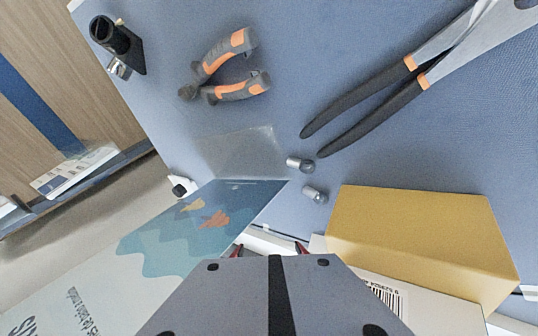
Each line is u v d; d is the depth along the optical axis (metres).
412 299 0.190
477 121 0.170
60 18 0.726
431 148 0.200
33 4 0.668
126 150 0.738
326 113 0.217
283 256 0.109
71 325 0.173
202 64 0.247
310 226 0.394
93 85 0.837
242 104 0.283
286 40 0.203
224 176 0.434
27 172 0.715
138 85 0.377
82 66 0.798
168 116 0.393
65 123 0.781
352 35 0.174
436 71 0.154
